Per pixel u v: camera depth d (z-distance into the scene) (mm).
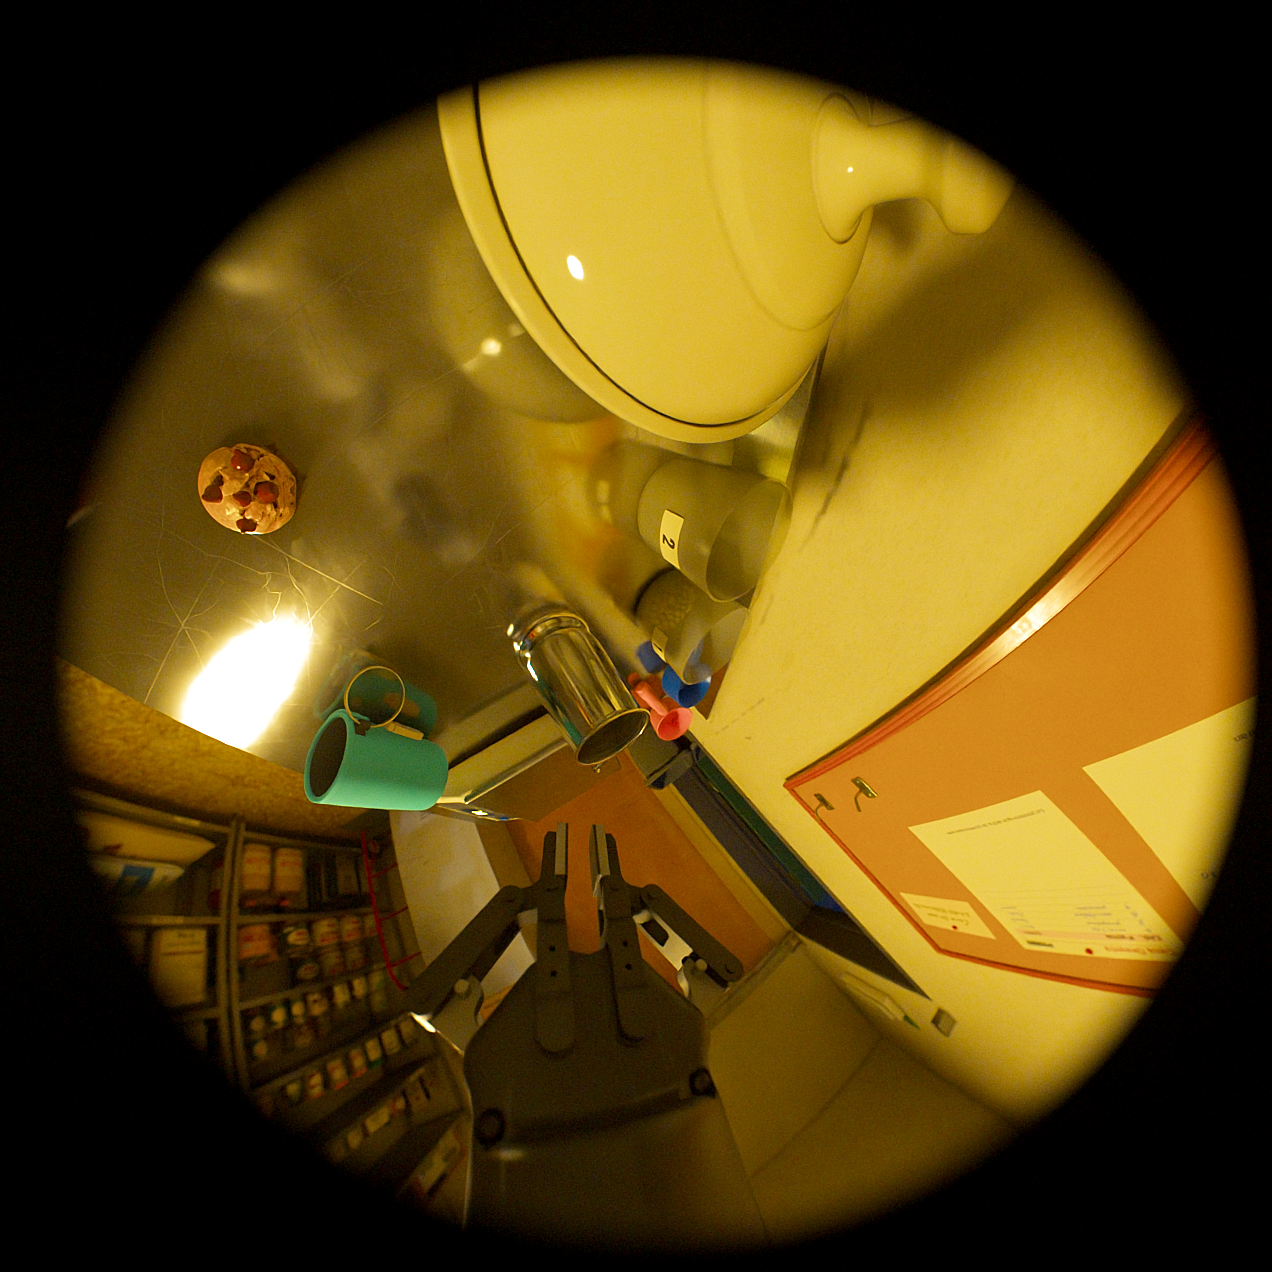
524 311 54
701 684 541
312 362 54
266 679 115
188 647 66
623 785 1910
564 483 194
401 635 183
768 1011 950
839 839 456
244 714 109
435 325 77
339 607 136
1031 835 143
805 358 94
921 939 335
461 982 51
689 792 1670
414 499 134
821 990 985
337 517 107
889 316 102
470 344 94
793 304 59
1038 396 65
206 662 78
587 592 288
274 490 67
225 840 508
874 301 102
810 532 277
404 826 1226
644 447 210
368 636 163
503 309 89
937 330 87
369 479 108
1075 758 105
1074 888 99
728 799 1590
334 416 76
